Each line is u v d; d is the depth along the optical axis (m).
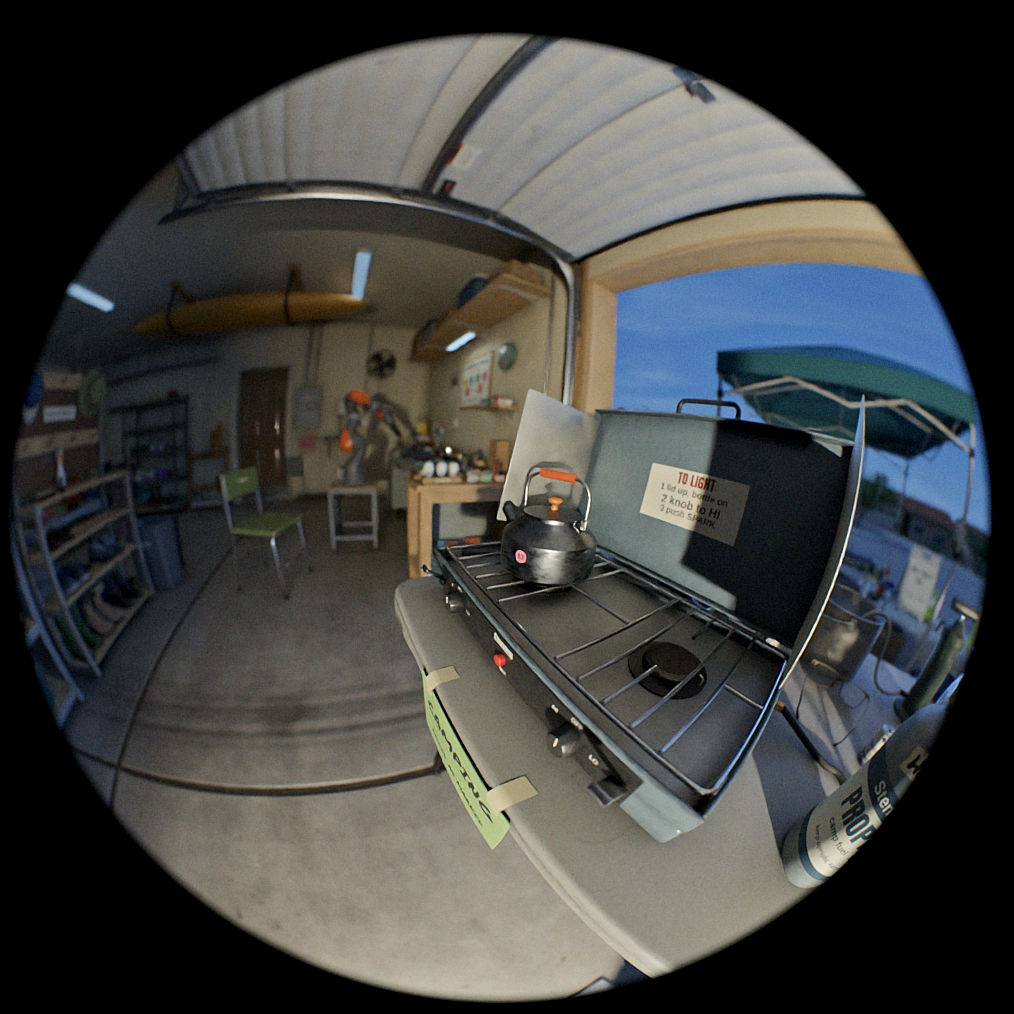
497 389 2.396
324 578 1.834
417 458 2.385
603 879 0.090
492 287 1.613
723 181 0.317
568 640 0.339
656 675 0.260
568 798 0.176
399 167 0.548
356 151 0.389
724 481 0.387
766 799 0.110
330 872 0.262
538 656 0.308
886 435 1.267
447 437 3.537
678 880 0.068
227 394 2.749
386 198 0.745
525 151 0.489
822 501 0.241
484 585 0.462
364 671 1.116
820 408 2.028
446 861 0.395
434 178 0.652
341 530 2.631
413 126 0.320
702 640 0.326
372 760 0.701
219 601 1.265
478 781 0.206
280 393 3.272
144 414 1.954
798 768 0.122
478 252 1.847
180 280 0.933
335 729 0.783
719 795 0.103
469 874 0.360
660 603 0.429
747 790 0.132
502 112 0.280
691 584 0.422
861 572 1.327
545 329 1.757
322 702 0.886
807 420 2.378
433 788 0.644
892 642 0.593
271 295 1.643
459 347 3.121
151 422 2.079
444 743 0.300
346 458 3.988
